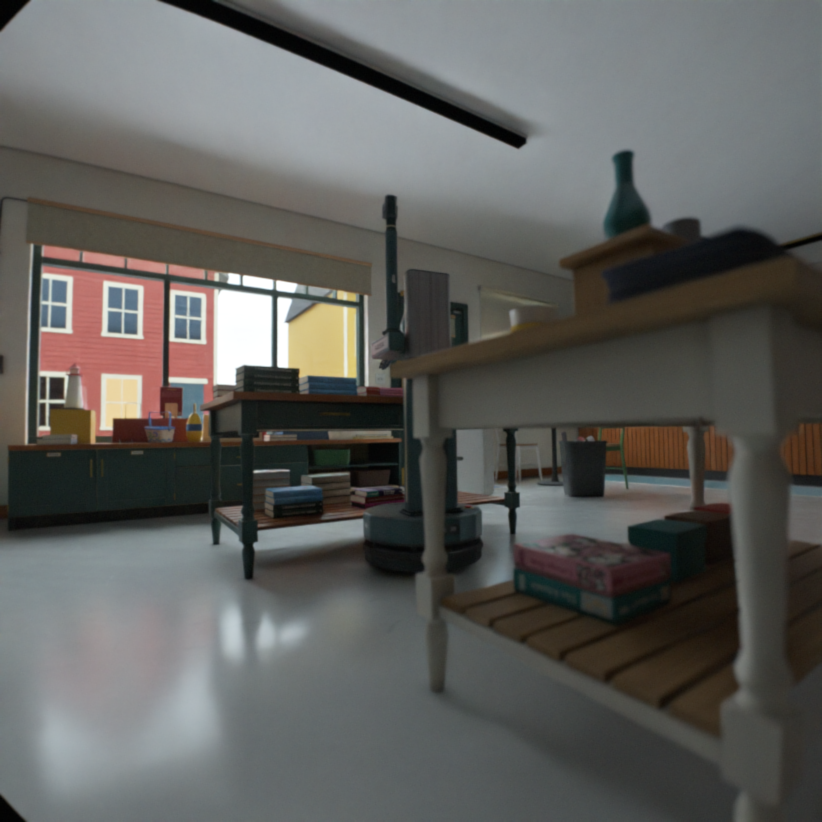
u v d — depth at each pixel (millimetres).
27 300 3545
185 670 1149
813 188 4368
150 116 3257
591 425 1370
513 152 3805
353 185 4277
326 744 865
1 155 3472
